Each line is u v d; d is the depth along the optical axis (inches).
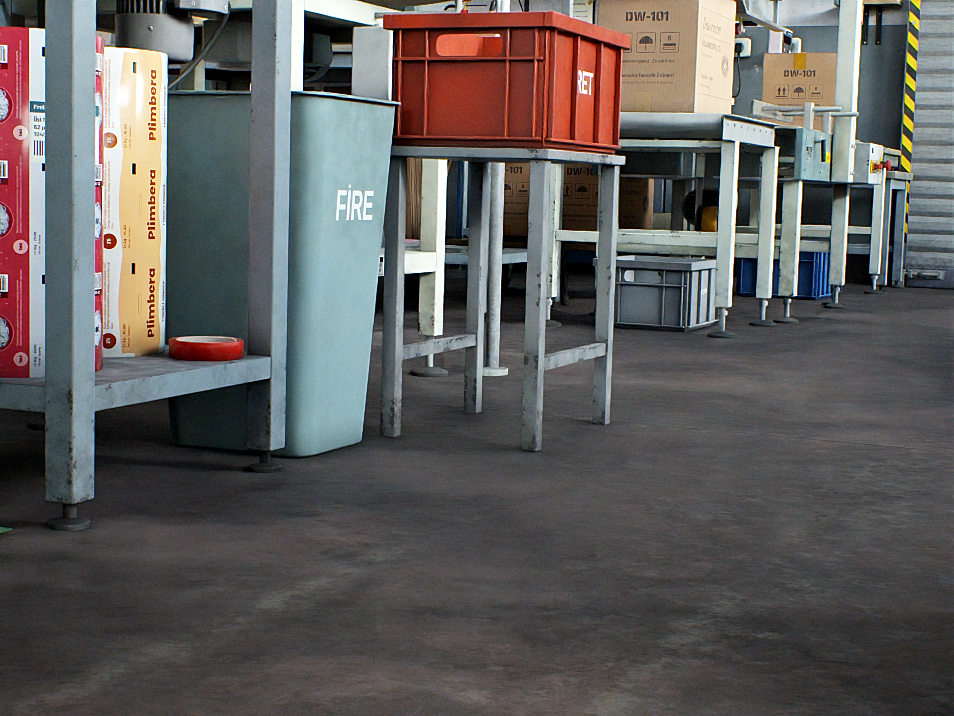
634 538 70.57
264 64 81.68
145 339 81.60
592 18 306.74
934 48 278.75
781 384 130.34
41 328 71.42
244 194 87.10
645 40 173.79
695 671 51.14
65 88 66.74
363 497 78.03
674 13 172.22
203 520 71.67
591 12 306.13
